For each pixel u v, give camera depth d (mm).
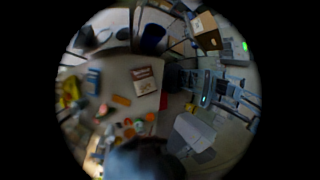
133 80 247
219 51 387
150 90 294
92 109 177
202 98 387
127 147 50
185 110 1858
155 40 459
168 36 579
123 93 266
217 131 686
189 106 1571
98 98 194
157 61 283
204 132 825
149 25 272
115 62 189
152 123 418
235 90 94
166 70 779
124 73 235
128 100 277
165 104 781
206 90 341
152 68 288
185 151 1556
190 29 186
